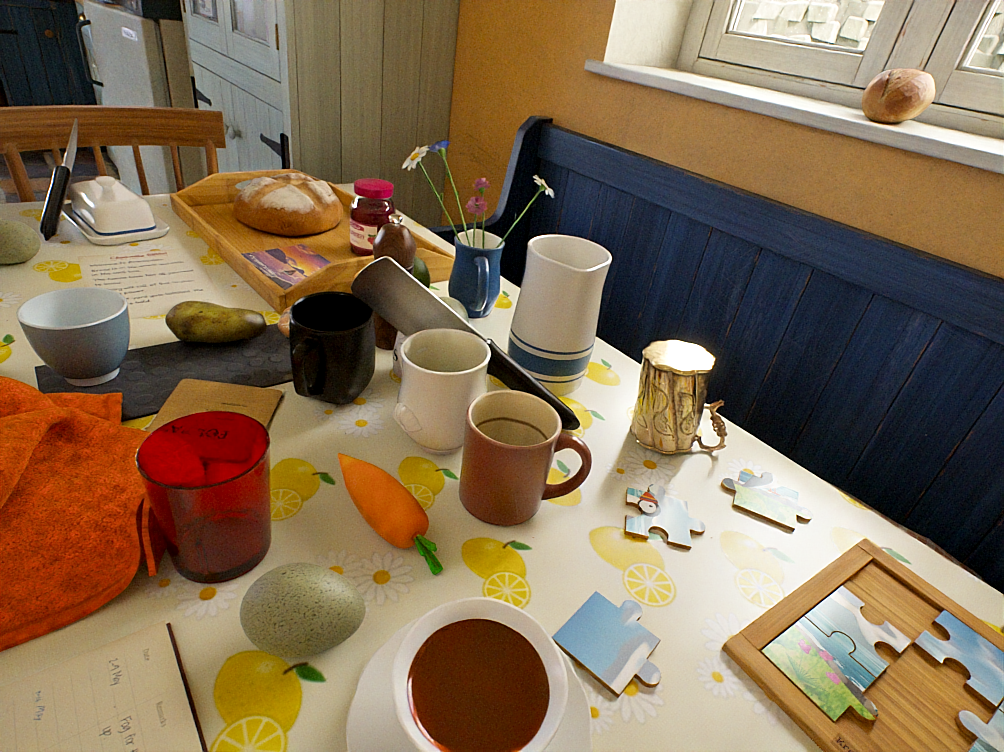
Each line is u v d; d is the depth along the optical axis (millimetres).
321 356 580
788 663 432
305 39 1389
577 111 1363
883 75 931
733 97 1047
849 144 949
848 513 598
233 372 646
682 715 397
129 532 448
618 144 1297
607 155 1277
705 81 1190
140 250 876
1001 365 848
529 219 1539
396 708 315
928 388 926
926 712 420
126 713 341
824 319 1023
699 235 1171
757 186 1081
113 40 2098
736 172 1105
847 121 919
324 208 1004
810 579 504
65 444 486
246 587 431
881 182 928
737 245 1114
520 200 1486
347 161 1603
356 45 1468
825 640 453
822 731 392
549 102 1423
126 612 402
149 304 749
